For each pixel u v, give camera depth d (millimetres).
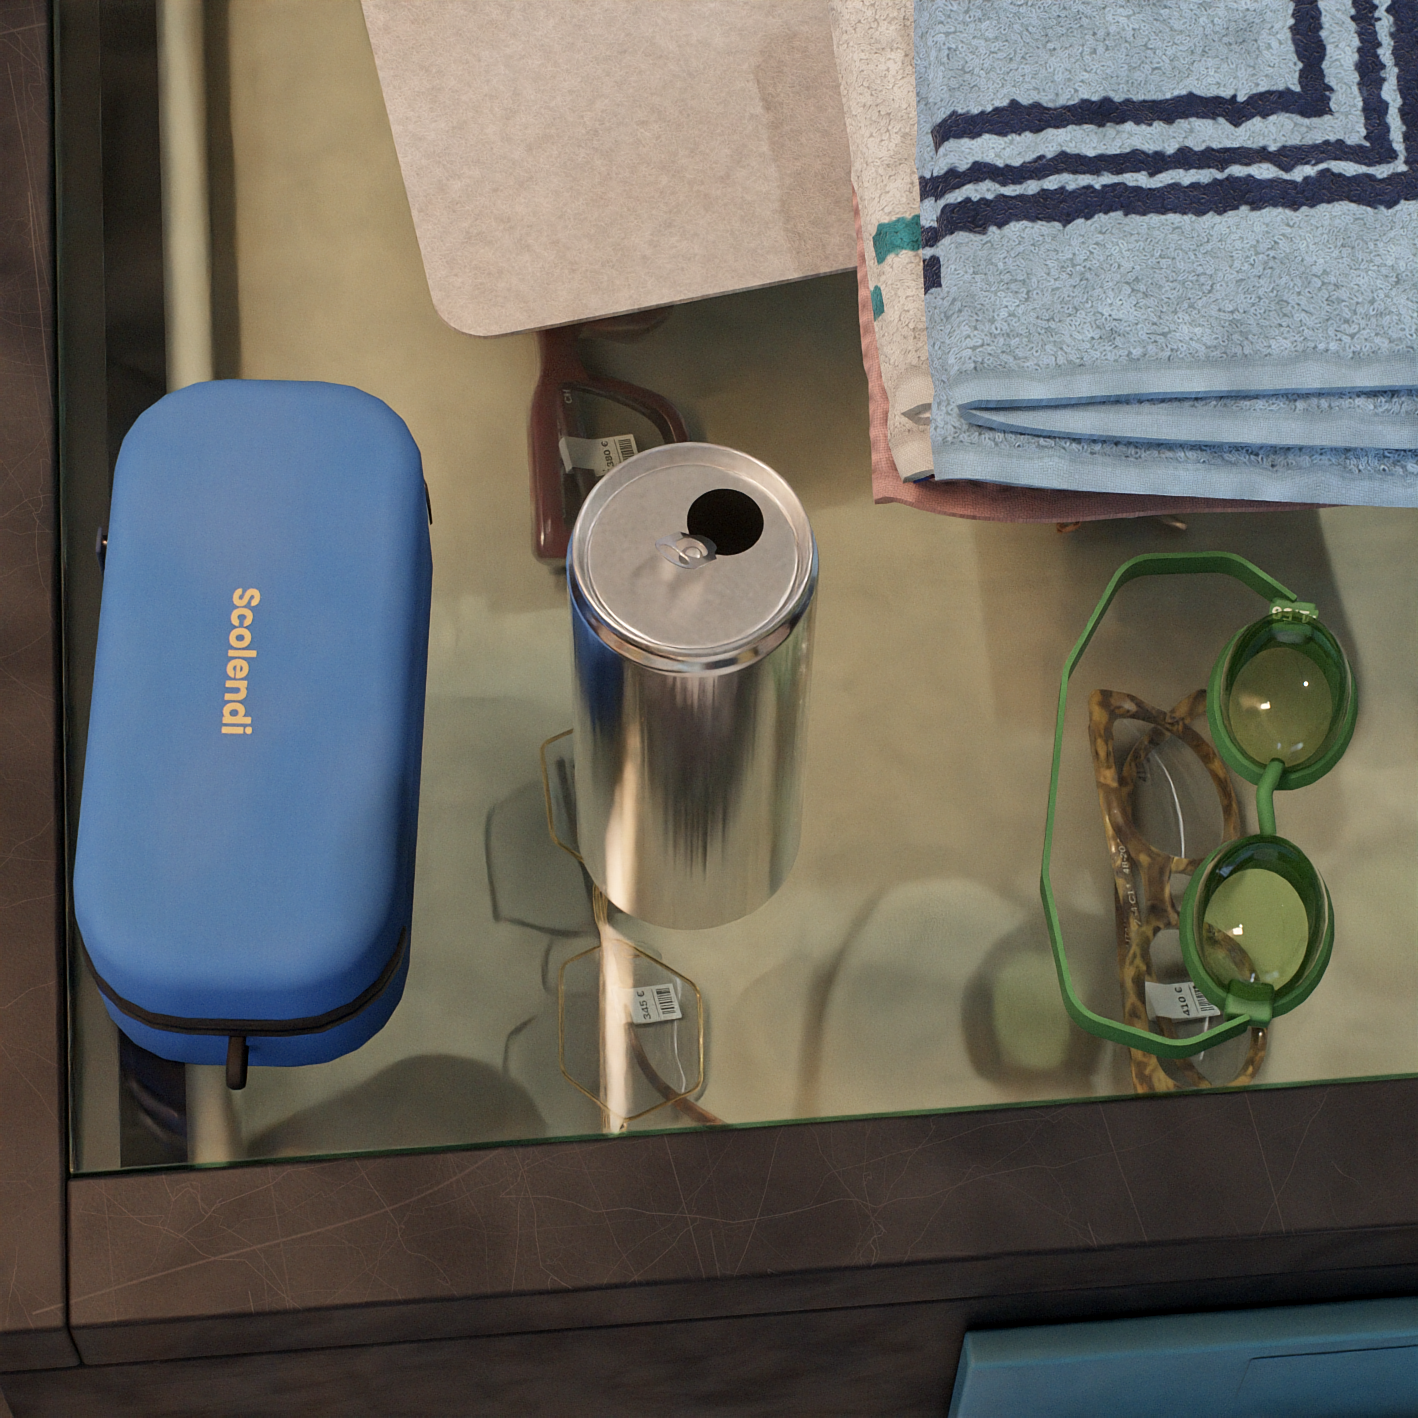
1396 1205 1035
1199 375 1080
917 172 1119
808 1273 1026
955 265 1092
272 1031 1023
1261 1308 1076
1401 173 1106
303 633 1036
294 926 1000
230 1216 1029
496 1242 1027
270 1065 1043
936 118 1113
